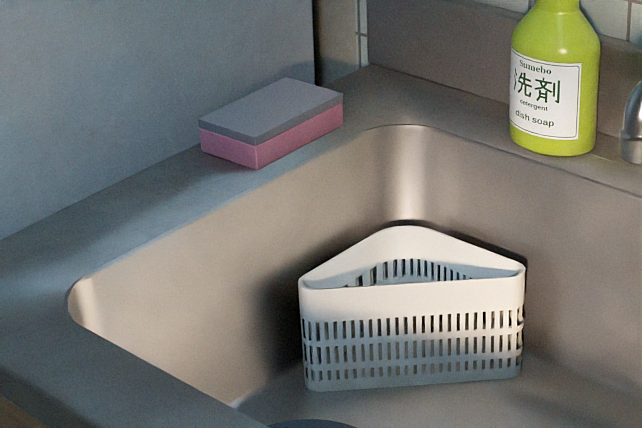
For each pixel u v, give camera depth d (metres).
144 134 1.141
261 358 1.119
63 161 1.075
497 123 1.158
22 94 1.016
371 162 1.163
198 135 1.195
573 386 1.133
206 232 1.026
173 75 1.145
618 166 1.087
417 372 1.128
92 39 1.057
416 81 1.239
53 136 1.057
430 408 1.106
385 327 1.100
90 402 0.804
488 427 1.084
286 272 1.115
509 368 1.138
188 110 1.175
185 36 1.141
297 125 1.102
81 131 1.080
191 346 1.046
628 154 0.803
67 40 1.036
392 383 1.130
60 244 0.974
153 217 1.010
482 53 1.182
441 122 1.159
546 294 1.142
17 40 0.994
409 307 1.093
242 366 1.102
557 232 1.109
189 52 1.151
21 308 0.897
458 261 1.153
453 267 1.160
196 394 0.813
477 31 1.175
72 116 1.067
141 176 1.070
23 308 0.897
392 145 1.164
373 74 1.254
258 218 1.069
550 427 1.084
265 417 1.093
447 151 1.151
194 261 1.024
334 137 1.132
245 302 1.084
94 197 1.039
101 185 1.119
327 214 1.137
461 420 1.092
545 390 1.128
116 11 1.067
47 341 0.862
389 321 1.207
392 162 1.171
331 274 1.120
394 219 1.196
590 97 1.076
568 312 1.134
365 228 1.184
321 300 1.079
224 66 1.193
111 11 1.063
